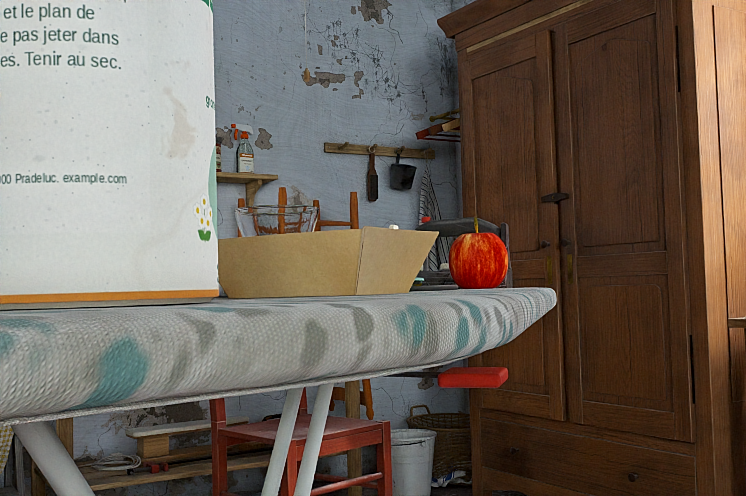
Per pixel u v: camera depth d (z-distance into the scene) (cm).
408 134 418.7
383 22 415.0
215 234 41.4
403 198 415.3
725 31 255.8
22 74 35.4
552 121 297.8
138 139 36.6
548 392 299.8
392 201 411.8
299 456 236.6
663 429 255.7
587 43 283.4
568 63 290.0
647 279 262.0
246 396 367.3
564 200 291.4
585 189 283.4
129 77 36.6
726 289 250.1
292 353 29.7
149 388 26.2
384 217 408.8
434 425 409.1
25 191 35.1
